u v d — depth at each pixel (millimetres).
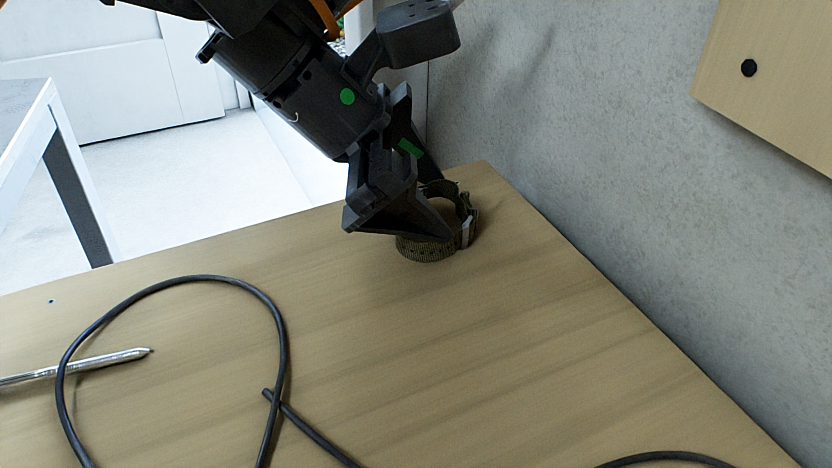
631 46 404
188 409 365
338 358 395
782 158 331
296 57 376
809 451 368
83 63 1442
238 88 1675
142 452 344
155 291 436
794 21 286
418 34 370
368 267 458
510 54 531
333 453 341
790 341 359
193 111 1624
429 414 365
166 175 1474
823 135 289
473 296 437
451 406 369
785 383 370
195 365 389
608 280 452
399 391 377
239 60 371
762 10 299
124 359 385
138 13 1440
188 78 1566
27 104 645
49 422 357
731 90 326
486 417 364
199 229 1328
